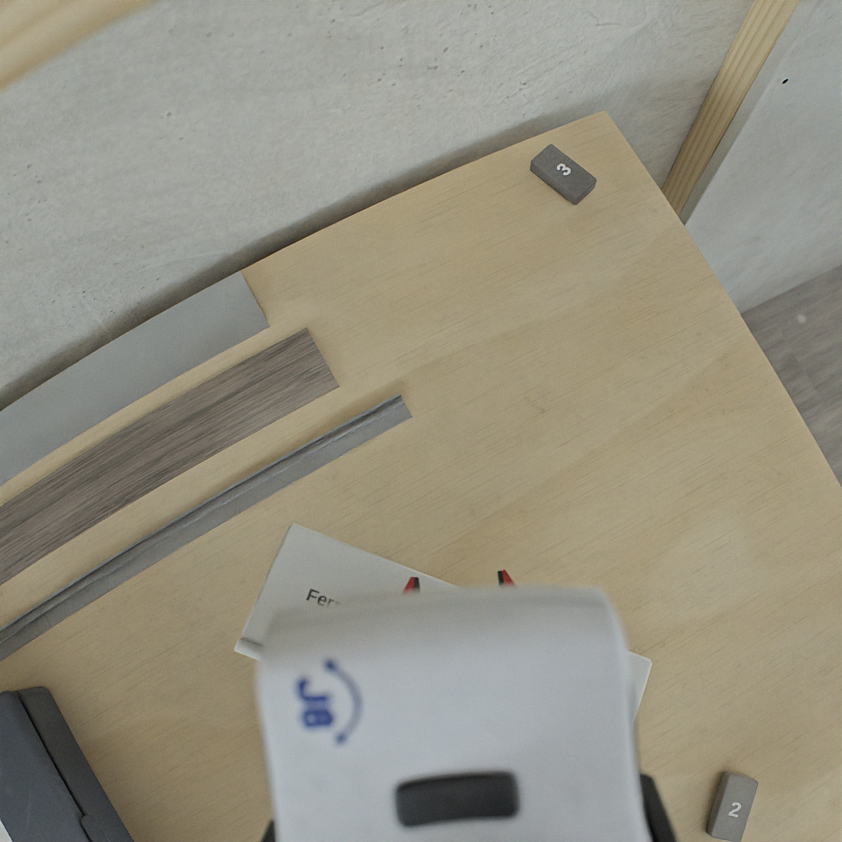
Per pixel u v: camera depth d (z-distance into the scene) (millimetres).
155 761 378
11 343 356
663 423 432
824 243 1040
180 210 348
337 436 401
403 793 111
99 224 319
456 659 109
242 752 386
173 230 360
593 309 431
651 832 161
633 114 503
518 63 381
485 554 412
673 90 494
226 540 393
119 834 360
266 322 402
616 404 429
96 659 378
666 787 417
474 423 417
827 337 1272
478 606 115
